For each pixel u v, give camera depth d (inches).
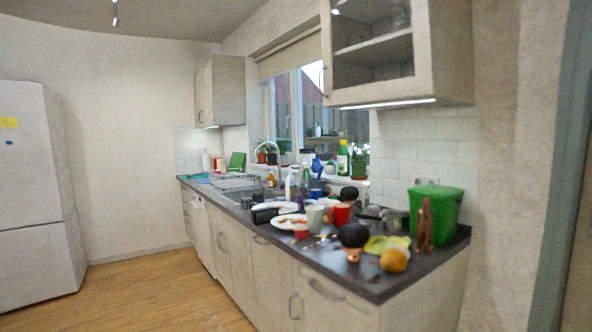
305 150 83.72
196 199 94.84
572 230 35.00
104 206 104.77
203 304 81.32
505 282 36.71
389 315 29.11
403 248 34.39
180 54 116.82
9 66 83.26
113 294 83.02
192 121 124.32
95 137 100.30
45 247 75.13
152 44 108.91
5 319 71.17
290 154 99.47
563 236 30.09
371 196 59.25
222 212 72.19
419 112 47.31
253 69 106.56
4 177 68.63
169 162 120.07
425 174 47.79
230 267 73.18
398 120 51.36
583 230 36.10
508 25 32.84
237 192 83.28
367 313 31.25
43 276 75.47
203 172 120.94
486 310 39.28
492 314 38.47
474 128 39.30
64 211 79.57
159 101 114.31
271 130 109.69
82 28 91.47
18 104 68.72
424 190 39.02
